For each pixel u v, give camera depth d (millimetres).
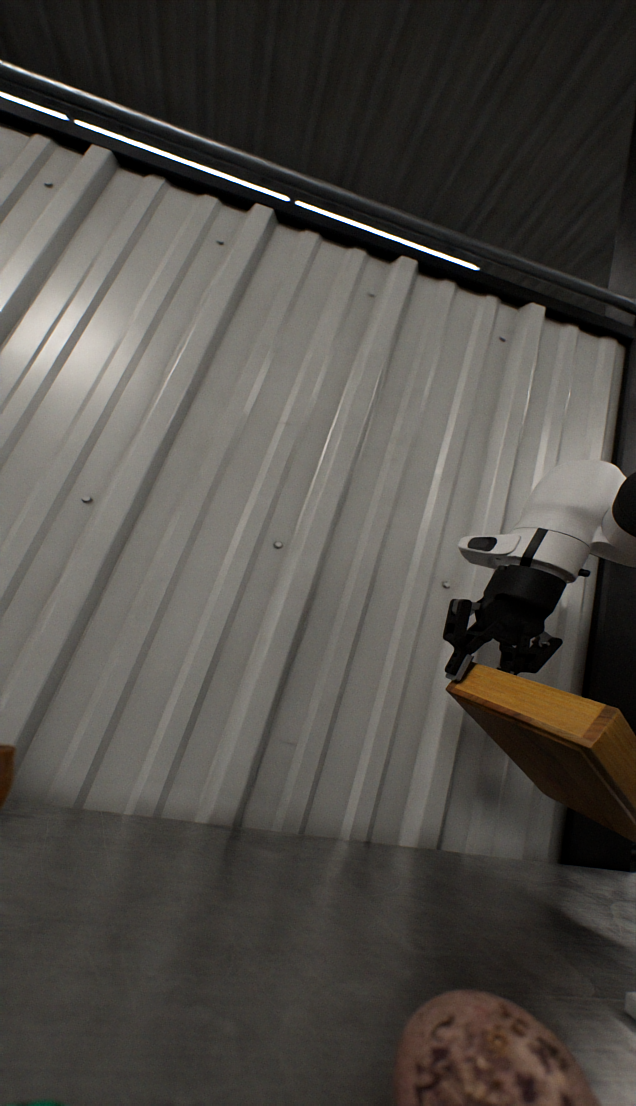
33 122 740
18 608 585
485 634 496
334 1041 271
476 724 688
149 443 656
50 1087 215
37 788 545
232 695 619
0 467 620
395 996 317
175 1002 277
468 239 856
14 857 399
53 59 2413
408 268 848
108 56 2362
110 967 295
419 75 2211
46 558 607
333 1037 273
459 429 803
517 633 513
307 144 2589
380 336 796
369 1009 301
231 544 667
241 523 677
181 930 344
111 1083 222
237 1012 278
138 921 345
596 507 517
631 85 2099
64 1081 219
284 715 628
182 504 662
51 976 279
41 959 291
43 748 555
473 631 515
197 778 586
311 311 800
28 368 657
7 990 263
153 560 637
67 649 577
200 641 620
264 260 803
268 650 624
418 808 626
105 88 2516
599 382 911
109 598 613
